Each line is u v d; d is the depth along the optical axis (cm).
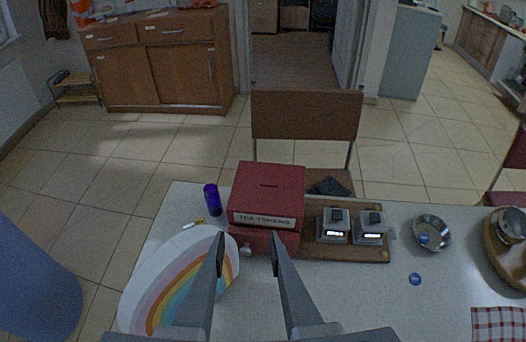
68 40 213.6
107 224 139.3
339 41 248.0
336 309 42.0
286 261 12.3
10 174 169.4
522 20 242.1
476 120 214.5
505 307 36.2
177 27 161.1
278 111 87.8
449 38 375.0
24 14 175.8
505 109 235.6
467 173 163.2
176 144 190.0
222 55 186.3
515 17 256.2
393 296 42.7
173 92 205.5
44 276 82.2
